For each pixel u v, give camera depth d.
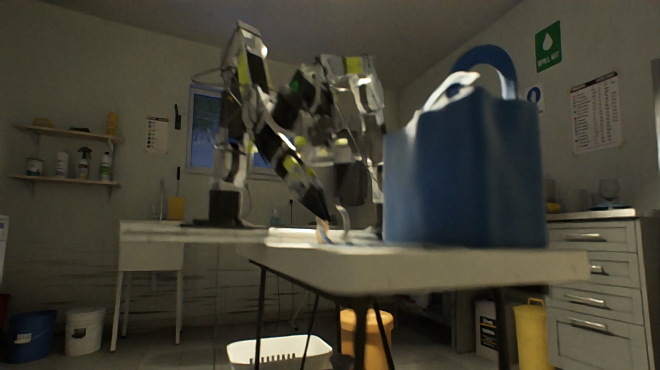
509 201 0.647
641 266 1.650
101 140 3.135
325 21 3.275
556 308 2.011
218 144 0.883
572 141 2.491
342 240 0.701
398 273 0.453
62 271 2.989
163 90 3.464
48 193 2.996
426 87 4.170
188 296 3.397
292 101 0.657
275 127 0.667
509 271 0.546
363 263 0.432
